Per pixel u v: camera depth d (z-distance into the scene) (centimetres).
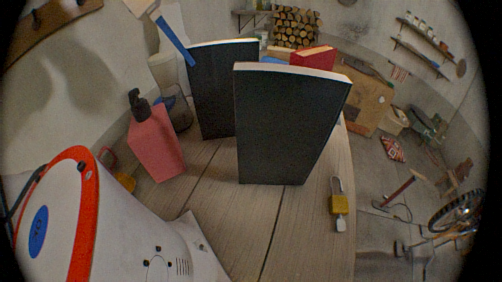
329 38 175.0
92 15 18.0
